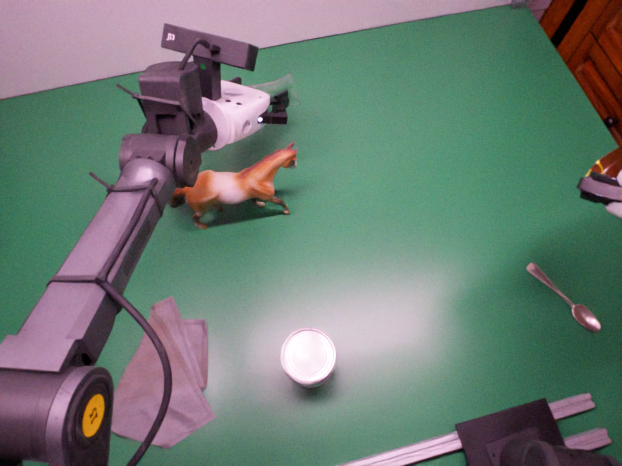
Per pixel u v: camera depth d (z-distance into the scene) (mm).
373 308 665
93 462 274
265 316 660
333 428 595
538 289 676
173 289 678
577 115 818
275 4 805
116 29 768
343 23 886
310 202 742
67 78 837
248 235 716
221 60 505
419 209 735
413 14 909
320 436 591
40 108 830
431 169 768
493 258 698
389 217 729
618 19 1028
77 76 839
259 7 802
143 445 308
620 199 385
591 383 617
